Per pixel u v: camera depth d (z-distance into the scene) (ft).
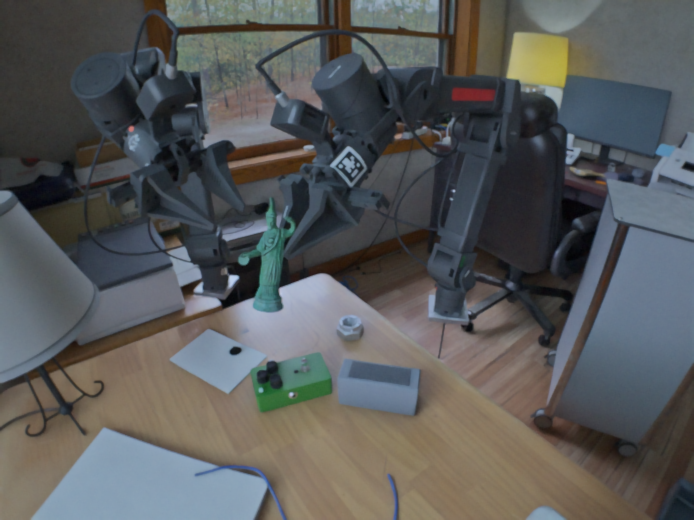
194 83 2.059
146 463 1.482
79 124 4.035
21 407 1.725
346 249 7.631
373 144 1.340
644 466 3.632
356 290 7.118
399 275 7.567
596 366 3.567
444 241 2.212
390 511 1.370
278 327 2.401
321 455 1.604
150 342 2.259
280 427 1.737
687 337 2.903
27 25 3.230
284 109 1.140
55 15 3.353
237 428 1.725
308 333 2.348
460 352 5.591
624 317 3.200
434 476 1.498
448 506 1.375
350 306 2.593
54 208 3.495
